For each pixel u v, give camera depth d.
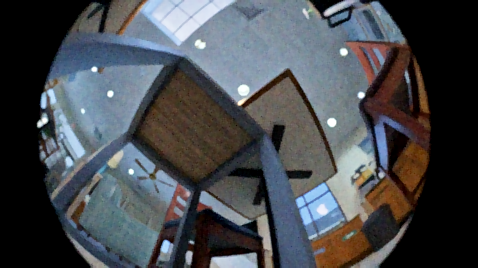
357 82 2.183
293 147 0.634
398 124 0.136
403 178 0.701
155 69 2.255
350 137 2.672
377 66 0.378
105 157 0.299
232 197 0.798
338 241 1.056
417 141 0.078
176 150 0.506
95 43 0.063
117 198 0.957
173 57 0.280
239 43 2.075
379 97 0.211
